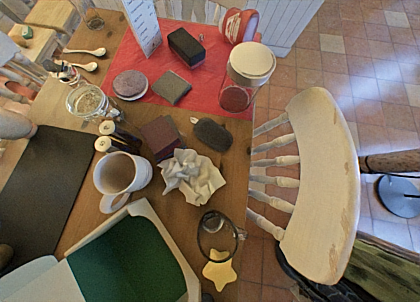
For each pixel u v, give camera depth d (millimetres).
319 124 272
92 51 398
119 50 406
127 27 433
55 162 312
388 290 441
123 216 268
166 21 441
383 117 1210
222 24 384
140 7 305
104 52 394
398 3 1623
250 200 1011
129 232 278
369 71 1346
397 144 1143
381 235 959
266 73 229
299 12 1019
